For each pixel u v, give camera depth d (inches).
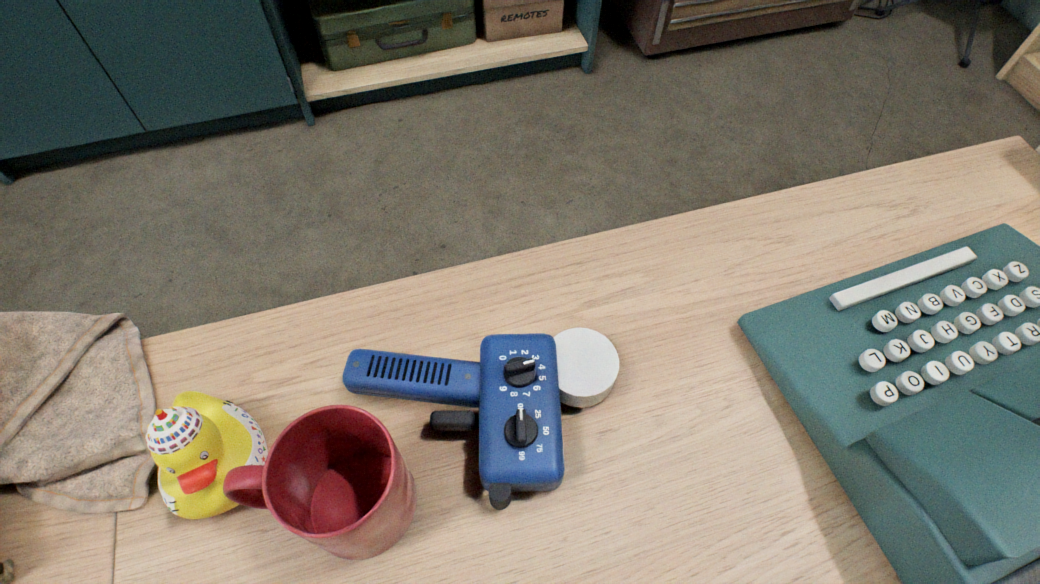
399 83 68.13
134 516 17.02
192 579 16.16
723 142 68.32
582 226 61.54
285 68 61.83
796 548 16.77
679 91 72.93
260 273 58.01
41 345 19.51
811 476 17.85
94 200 62.73
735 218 23.15
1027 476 13.71
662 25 70.67
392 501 14.38
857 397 17.56
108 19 52.28
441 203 62.98
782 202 23.61
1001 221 23.24
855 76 74.95
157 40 55.08
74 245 59.57
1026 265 20.73
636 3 72.67
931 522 14.40
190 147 67.00
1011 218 23.33
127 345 19.69
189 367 19.53
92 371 19.15
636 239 22.54
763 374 19.63
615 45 77.62
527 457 16.51
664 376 19.56
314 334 20.24
